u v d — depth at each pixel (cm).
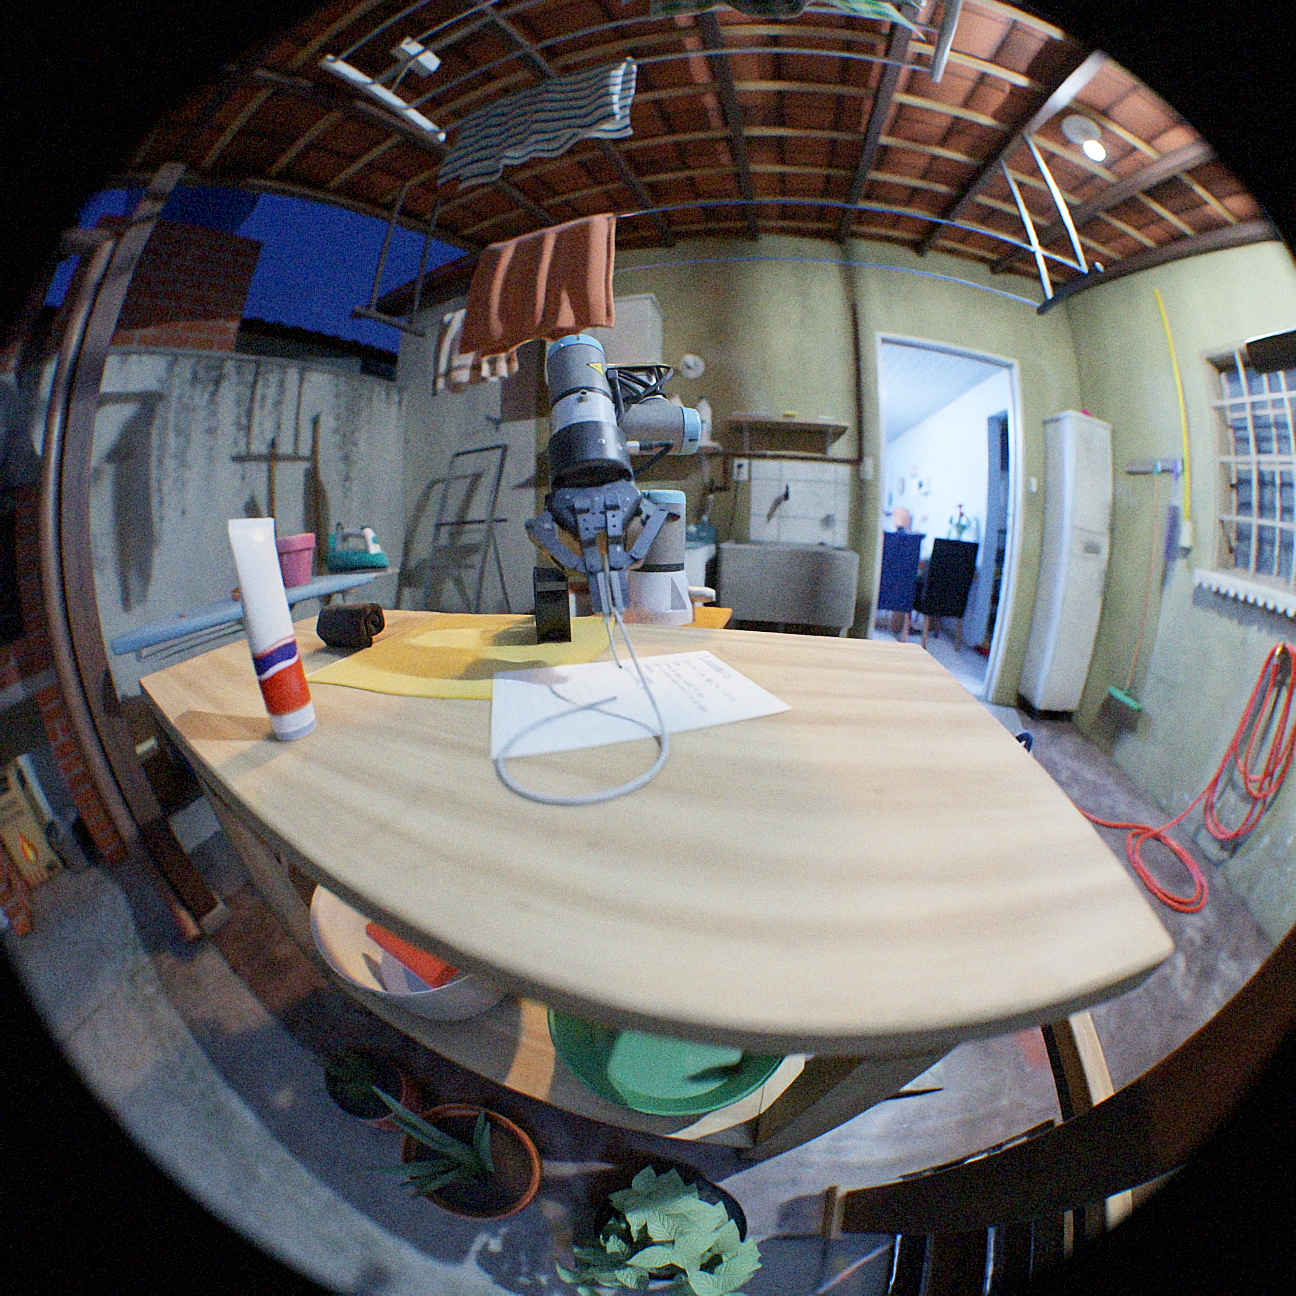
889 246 151.0
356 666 37.1
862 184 94.2
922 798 19.1
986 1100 31.1
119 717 37.7
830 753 24.2
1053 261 98.3
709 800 20.2
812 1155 32.0
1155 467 96.2
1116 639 142.4
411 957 48.5
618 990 10.2
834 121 60.4
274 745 21.0
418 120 31.3
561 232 71.8
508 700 30.9
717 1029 9.3
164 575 100.5
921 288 156.0
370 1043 45.6
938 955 10.1
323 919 44.8
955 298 151.9
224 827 34.9
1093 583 152.7
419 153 61.3
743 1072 39.5
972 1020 7.4
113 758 34.3
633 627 53.5
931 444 410.5
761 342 190.6
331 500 204.1
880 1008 8.7
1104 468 133.5
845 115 55.3
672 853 16.6
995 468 282.6
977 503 310.4
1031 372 152.5
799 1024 8.8
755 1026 9.0
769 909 13.4
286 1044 34.8
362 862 13.7
